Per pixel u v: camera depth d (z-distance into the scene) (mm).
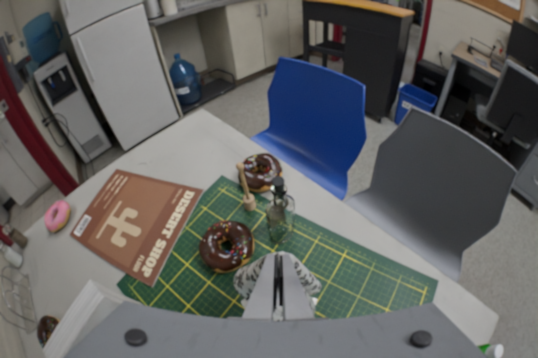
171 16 1392
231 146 539
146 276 329
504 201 373
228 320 57
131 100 1532
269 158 454
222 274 335
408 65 2617
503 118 896
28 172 1302
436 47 1612
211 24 1956
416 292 280
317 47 1691
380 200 697
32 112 971
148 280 324
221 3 1588
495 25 1008
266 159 452
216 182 464
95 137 1654
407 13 1121
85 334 168
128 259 351
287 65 756
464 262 914
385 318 53
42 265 333
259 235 378
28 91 978
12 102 727
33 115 977
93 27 1028
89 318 174
